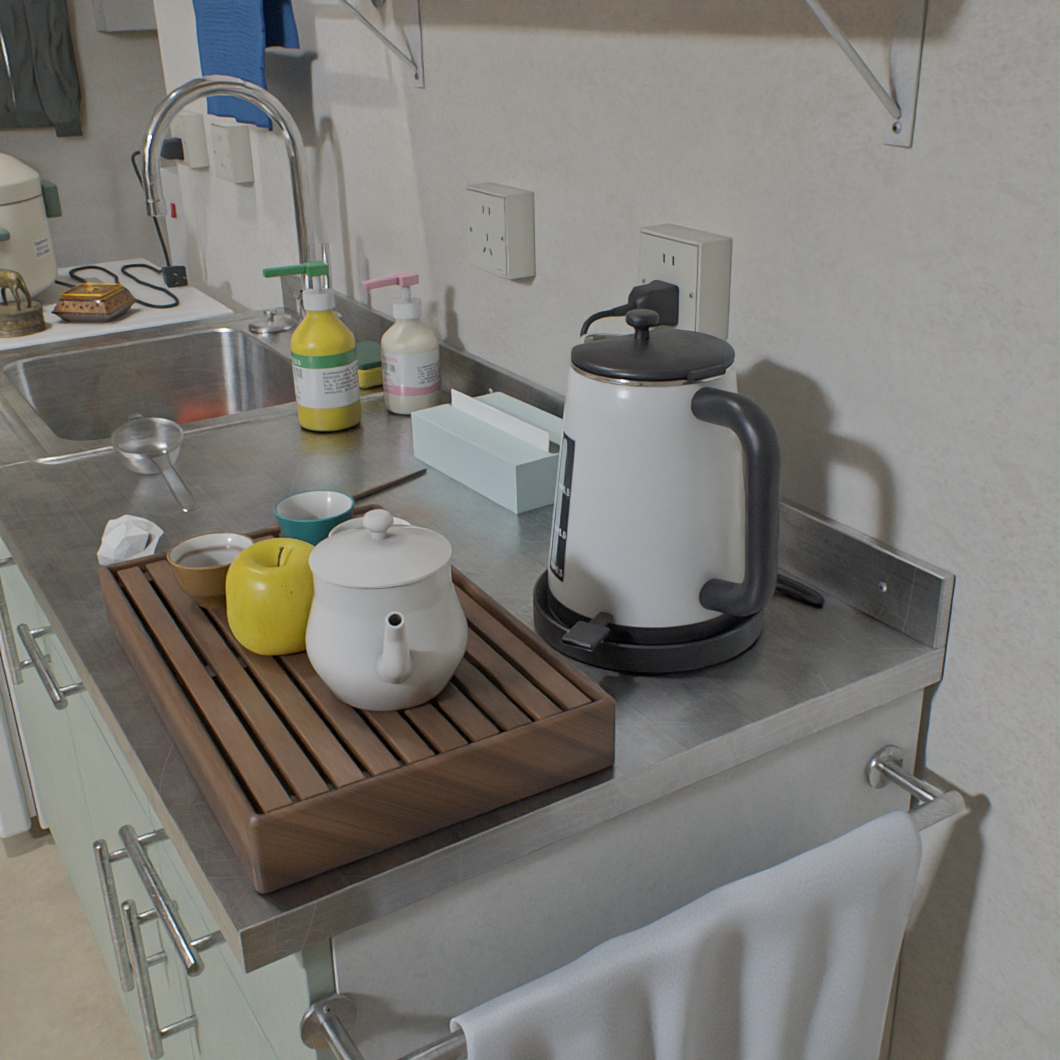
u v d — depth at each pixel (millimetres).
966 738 924
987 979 967
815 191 923
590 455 865
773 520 810
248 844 673
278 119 1547
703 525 869
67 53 4718
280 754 727
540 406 1320
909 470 908
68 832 1710
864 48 853
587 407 858
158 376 1783
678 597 879
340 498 992
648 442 843
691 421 841
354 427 1399
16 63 4631
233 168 1922
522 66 1220
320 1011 709
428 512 1171
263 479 1259
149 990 1050
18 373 1675
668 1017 775
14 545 1132
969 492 865
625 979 744
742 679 880
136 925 1020
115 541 1052
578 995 724
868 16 843
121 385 1759
